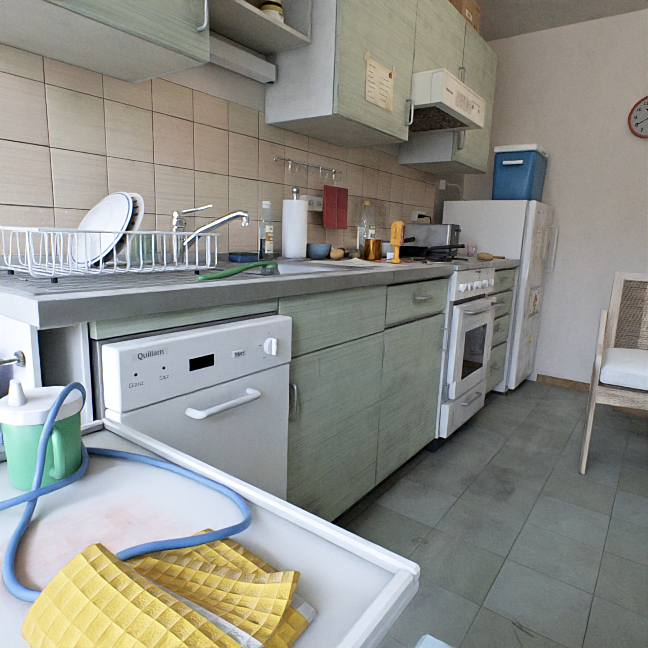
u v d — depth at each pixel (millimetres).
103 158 1318
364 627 300
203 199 1615
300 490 1329
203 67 1547
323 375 1340
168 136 1472
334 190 2130
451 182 3352
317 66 1626
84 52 1124
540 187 3079
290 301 1174
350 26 1599
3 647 290
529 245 2829
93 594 270
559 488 1951
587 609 1312
